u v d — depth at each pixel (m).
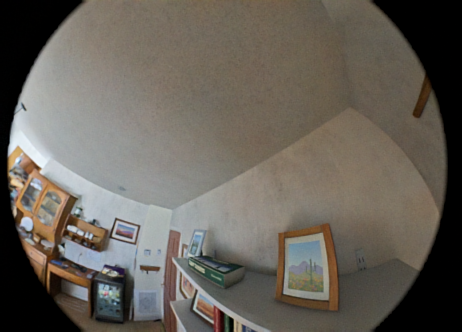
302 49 0.128
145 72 0.173
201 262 0.287
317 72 0.168
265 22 0.091
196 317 0.150
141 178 0.715
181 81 0.221
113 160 0.497
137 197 1.303
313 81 0.194
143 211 1.673
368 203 0.119
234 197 0.603
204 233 0.478
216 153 0.486
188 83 0.229
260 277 0.222
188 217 1.038
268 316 0.059
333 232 0.174
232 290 0.161
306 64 0.159
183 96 0.260
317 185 0.277
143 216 1.622
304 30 0.082
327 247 0.107
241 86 0.244
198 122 0.345
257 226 0.398
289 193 0.355
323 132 0.312
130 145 0.405
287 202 0.345
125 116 0.273
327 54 0.111
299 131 0.365
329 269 0.076
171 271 0.838
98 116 0.226
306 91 0.227
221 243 0.505
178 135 0.388
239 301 0.114
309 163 0.331
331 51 0.098
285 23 0.082
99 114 0.222
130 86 0.191
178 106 0.286
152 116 0.301
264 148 0.458
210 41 0.139
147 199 1.325
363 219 0.116
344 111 0.238
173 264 0.873
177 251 0.920
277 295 0.105
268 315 0.061
